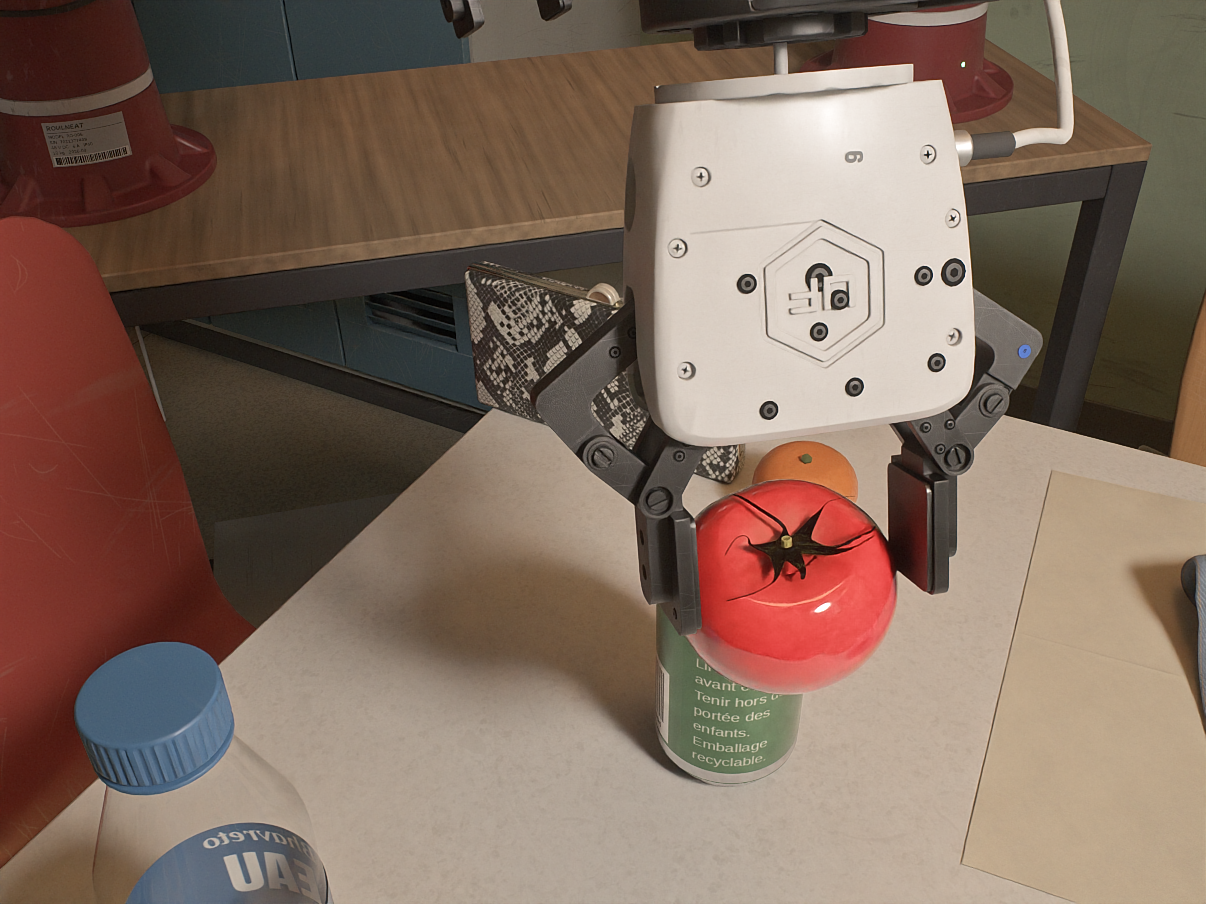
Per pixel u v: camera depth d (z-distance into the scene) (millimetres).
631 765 559
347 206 1014
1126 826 527
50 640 896
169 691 322
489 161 1083
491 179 1052
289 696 598
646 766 559
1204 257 1740
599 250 1015
